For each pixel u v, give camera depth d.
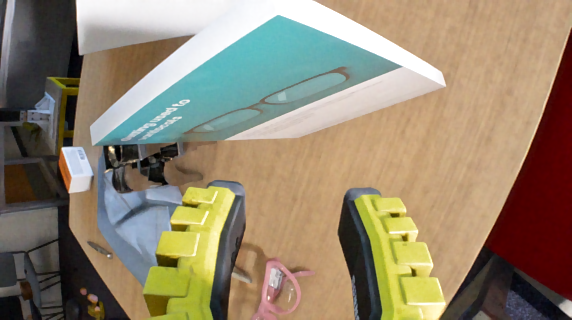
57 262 3.429
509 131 0.227
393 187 0.289
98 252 0.707
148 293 0.081
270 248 0.381
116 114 0.168
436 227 0.268
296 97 0.198
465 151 0.250
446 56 0.252
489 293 0.454
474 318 0.412
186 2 0.359
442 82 0.247
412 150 0.277
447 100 0.255
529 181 0.425
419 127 0.272
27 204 2.111
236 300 0.425
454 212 0.258
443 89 0.256
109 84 0.608
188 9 0.361
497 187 0.236
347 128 0.313
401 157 0.283
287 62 0.142
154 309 0.084
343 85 0.194
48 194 3.282
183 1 0.359
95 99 0.654
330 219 0.331
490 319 0.398
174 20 0.361
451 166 0.257
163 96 0.146
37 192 3.231
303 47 0.130
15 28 2.269
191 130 0.217
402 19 0.271
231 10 0.112
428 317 0.085
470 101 0.244
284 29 0.111
